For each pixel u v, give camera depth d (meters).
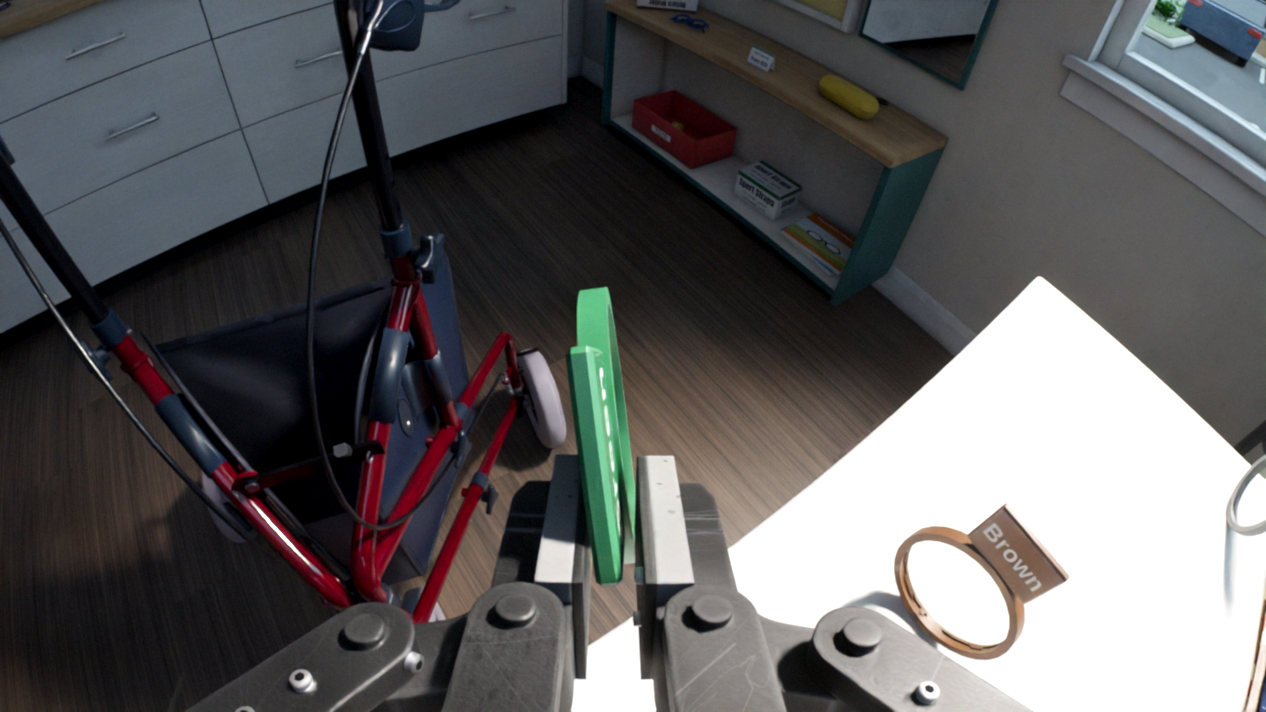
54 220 1.004
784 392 1.261
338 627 0.062
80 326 1.201
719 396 1.241
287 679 0.053
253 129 1.246
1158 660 0.213
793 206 1.555
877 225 1.200
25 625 0.720
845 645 0.063
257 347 0.607
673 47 1.720
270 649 0.806
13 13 0.727
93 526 0.876
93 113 0.939
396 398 0.492
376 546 0.504
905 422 0.305
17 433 0.970
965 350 0.347
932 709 0.053
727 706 0.055
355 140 1.467
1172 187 0.782
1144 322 0.922
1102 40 0.804
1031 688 0.209
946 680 0.056
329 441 0.764
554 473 0.100
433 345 0.573
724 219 1.644
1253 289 0.714
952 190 1.199
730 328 1.371
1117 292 0.953
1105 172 0.882
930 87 1.124
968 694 0.054
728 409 1.221
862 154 1.352
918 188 1.216
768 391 1.260
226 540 0.917
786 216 1.550
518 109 1.749
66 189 0.987
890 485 0.279
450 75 1.519
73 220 1.040
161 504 0.937
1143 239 0.867
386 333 0.488
